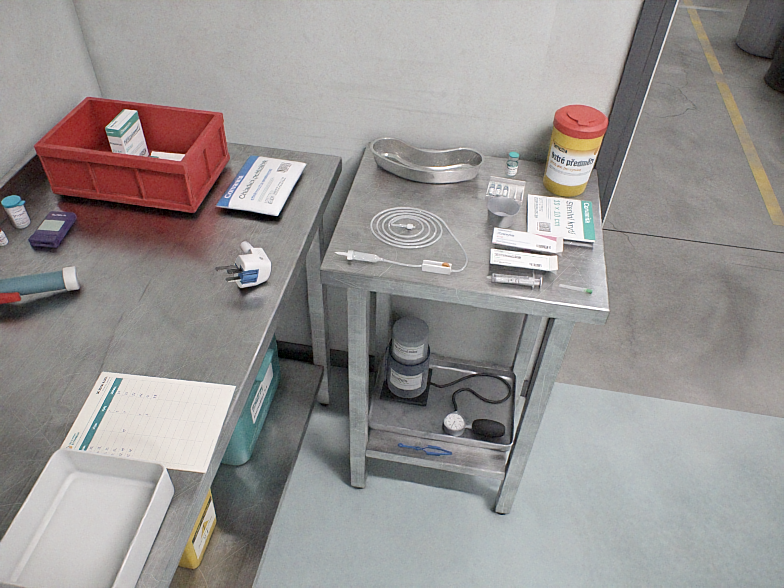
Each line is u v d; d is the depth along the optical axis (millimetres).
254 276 1105
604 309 1112
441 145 1472
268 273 1122
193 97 1502
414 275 1159
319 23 1326
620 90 1298
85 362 996
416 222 1270
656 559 1676
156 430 911
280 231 1238
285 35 1357
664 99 3490
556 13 1229
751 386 2094
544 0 1217
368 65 1370
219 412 936
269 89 1452
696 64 3816
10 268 1143
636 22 1214
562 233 1245
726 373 2130
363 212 1288
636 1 1189
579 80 1311
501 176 1393
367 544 1683
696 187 2899
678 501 1795
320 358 1824
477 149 1462
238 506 1531
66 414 927
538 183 1378
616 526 1738
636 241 2611
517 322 1822
